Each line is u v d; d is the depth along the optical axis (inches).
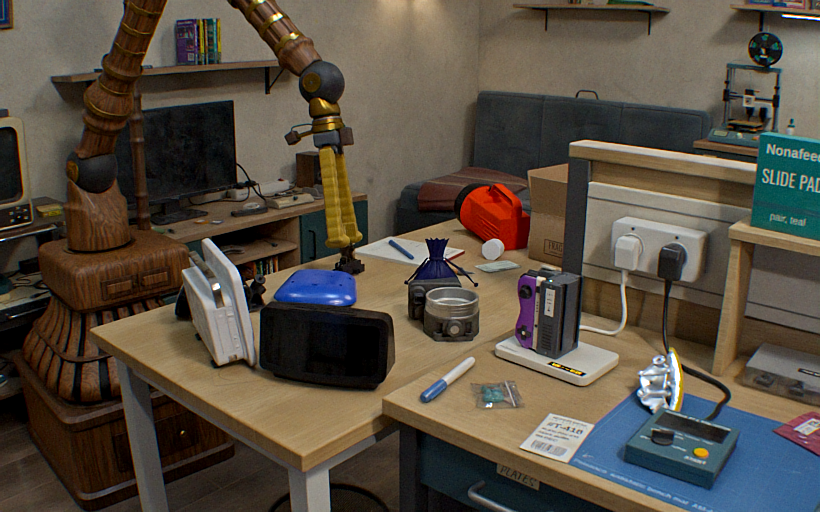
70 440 71.21
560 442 31.97
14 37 93.42
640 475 29.30
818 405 34.38
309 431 36.00
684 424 31.41
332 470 83.02
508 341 41.45
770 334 39.91
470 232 72.75
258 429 36.11
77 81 95.03
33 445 85.06
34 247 103.08
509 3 168.04
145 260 76.00
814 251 32.89
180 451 80.06
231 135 119.03
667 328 44.44
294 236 121.98
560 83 164.48
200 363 43.32
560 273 40.02
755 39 122.31
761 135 34.49
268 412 37.77
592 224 45.90
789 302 38.30
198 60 112.04
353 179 153.20
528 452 31.32
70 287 71.62
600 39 155.06
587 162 45.19
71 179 73.77
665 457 28.99
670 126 141.04
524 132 164.25
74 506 73.76
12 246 100.25
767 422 33.02
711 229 40.62
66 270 71.99
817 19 122.74
